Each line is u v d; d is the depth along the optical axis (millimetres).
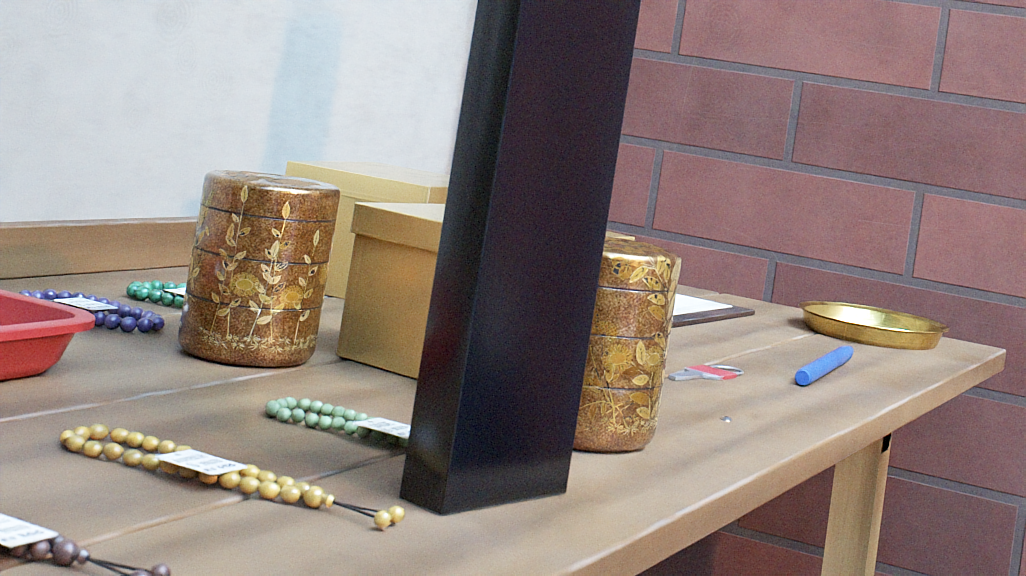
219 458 555
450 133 1364
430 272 770
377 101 1255
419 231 774
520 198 567
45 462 543
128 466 553
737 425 774
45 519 485
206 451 587
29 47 919
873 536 1166
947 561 1251
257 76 1114
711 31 1367
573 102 585
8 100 909
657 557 583
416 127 1313
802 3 1342
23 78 918
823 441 769
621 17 603
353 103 1225
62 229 902
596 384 671
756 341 1048
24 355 646
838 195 1313
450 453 550
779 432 772
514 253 567
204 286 740
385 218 786
